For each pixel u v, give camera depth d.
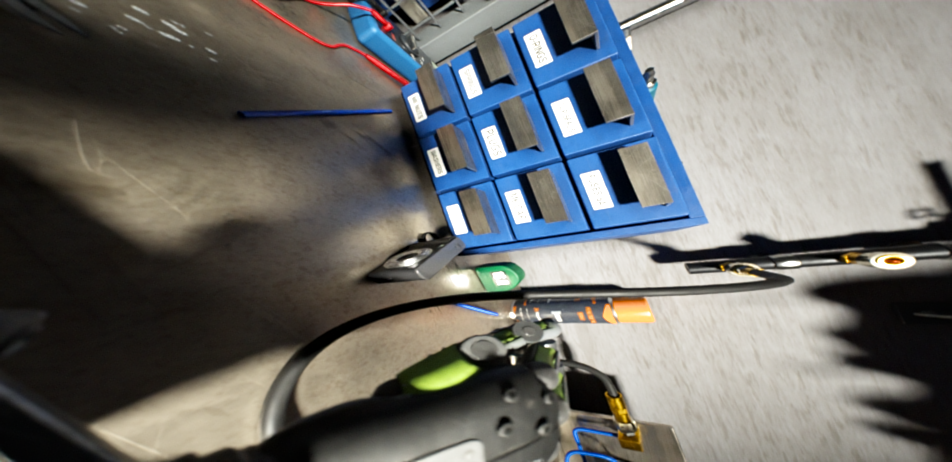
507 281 0.372
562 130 0.270
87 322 0.108
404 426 0.079
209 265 0.146
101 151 0.127
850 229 0.321
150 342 0.120
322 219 0.212
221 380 0.134
